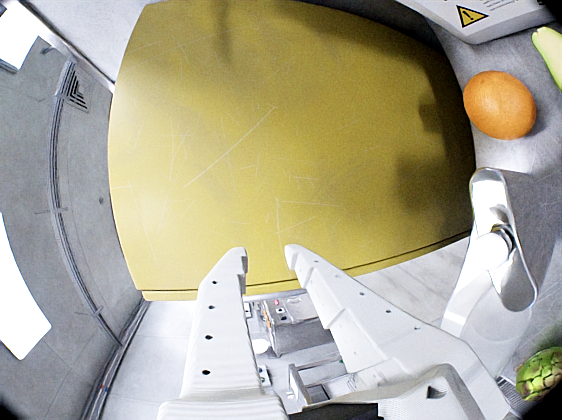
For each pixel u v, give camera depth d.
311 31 0.165
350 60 0.180
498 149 0.117
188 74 0.152
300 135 0.181
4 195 0.649
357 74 0.184
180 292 0.182
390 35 0.186
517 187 0.059
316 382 1.181
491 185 0.062
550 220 0.061
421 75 0.204
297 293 0.203
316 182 0.191
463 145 0.238
